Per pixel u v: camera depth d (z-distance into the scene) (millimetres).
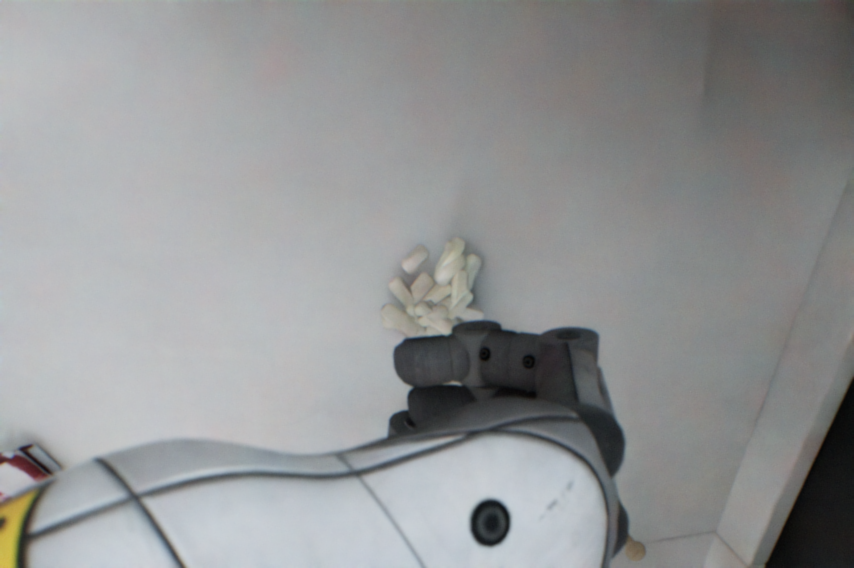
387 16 240
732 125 300
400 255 298
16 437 307
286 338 309
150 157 249
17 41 220
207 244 273
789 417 400
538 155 285
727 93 290
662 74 278
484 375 165
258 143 254
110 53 227
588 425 111
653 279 341
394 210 284
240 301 292
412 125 264
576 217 308
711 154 306
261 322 301
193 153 251
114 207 256
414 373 163
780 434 411
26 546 68
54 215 253
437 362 163
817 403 375
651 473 441
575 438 105
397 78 253
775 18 276
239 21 230
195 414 323
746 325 378
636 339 364
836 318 352
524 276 321
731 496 475
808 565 431
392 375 338
